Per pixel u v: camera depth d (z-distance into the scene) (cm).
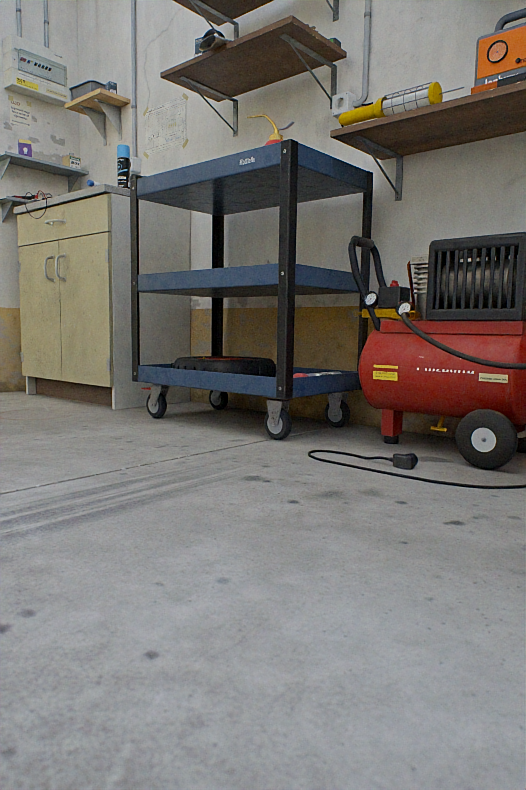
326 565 82.5
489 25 167.6
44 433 180.2
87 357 241.5
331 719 49.8
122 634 63.1
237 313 242.0
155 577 77.6
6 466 137.3
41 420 204.8
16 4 277.4
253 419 215.0
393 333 163.3
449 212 179.5
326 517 103.7
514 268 146.4
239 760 44.9
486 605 71.2
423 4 180.0
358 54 196.0
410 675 56.4
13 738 46.9
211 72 208.6
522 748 46.7
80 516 102.0
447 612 69.2
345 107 195.5
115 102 276.8
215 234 237.5
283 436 173.3
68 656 58.7
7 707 50.7
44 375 266.2
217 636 63.0
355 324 204.7
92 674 55.7
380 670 57.2
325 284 175.9
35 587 74.1
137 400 242.9
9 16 276.4
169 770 43.8
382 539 93.2
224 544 89.9
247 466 141.2
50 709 50.5
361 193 199.3
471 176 174.3
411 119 155.5
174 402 258.2
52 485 121.6
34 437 173.5
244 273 172.6
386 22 188.5
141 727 48.5
